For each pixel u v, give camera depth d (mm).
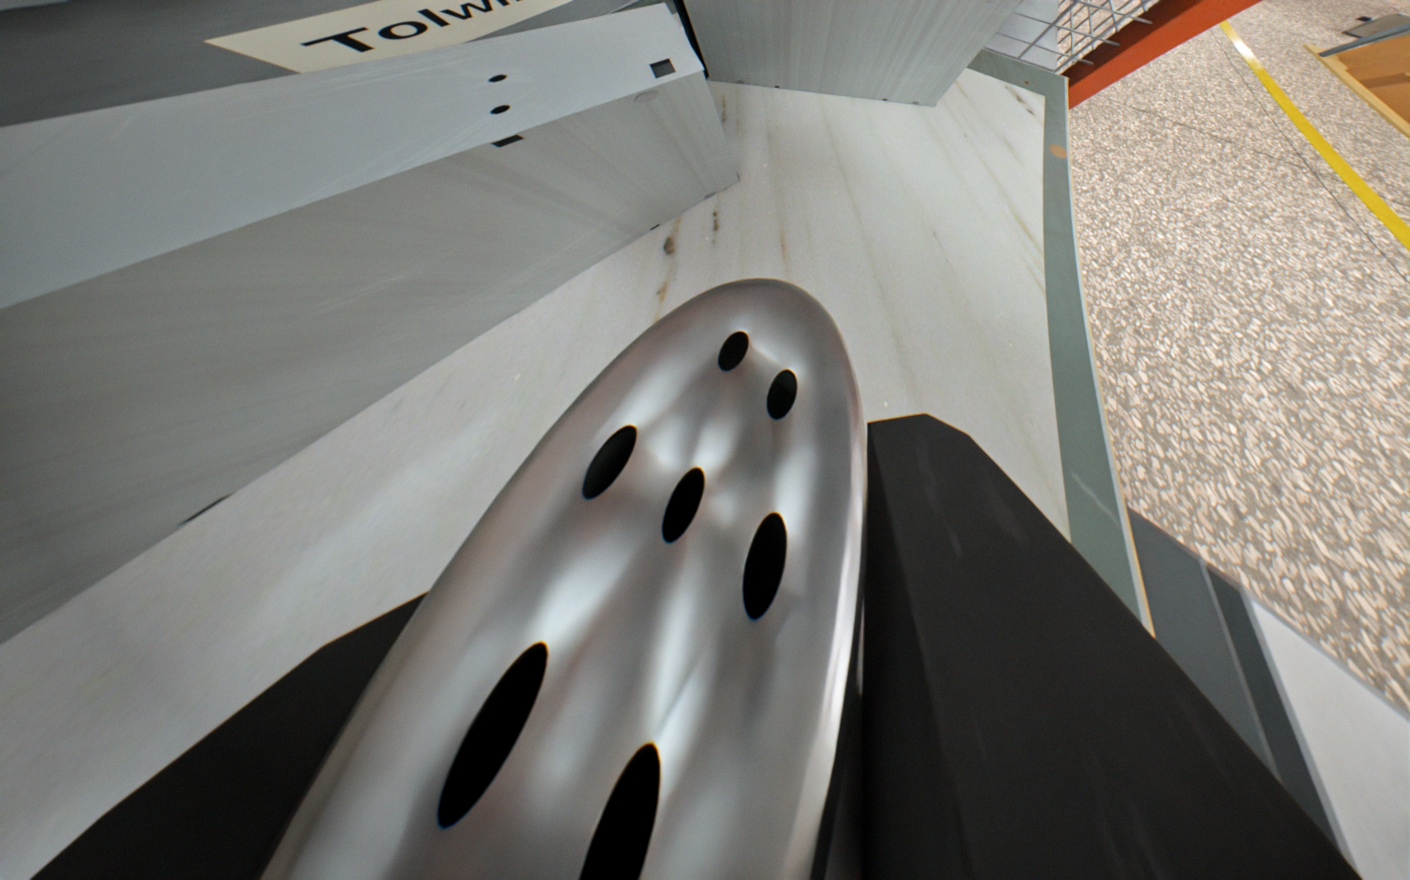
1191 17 339
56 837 116
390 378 136
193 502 126
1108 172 1003
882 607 54
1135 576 147
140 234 69
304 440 135
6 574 107
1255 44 1682
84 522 108
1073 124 1115
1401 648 625
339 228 79
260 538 131
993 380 161
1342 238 1002
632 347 57
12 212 71
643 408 52
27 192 72
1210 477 661
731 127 223
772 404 81
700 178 163
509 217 105
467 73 91
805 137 225
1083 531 147
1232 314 816
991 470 59
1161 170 1043
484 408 143
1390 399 789
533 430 140
